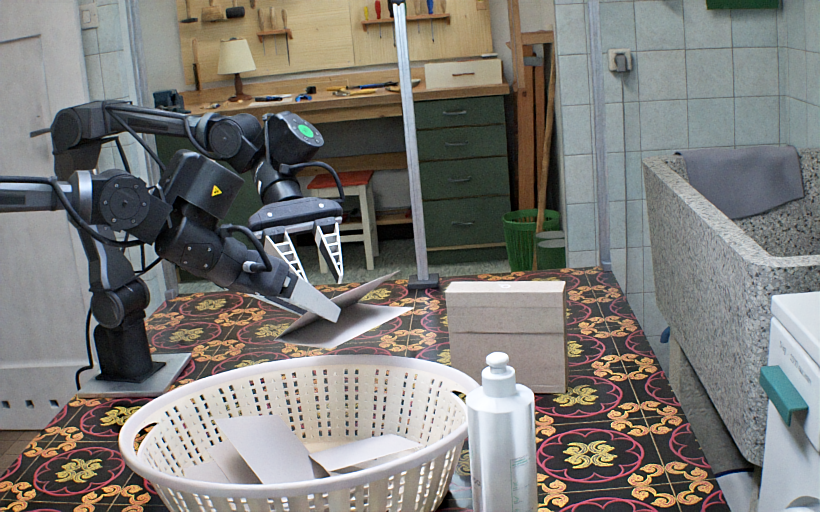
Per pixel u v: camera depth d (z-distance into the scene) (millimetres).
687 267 1612
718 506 871
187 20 4489
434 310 1556
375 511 835
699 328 1569
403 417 1061
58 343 2702
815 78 2251
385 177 4755
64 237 2597
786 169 1942
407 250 4595
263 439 968
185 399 1023
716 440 2051
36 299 2660
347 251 4682
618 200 2652
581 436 1060
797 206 1967
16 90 2465
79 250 2595
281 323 1559
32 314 2675
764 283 1176
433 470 868
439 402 1021
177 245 838
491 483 763
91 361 1358
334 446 1085
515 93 4092
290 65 4582
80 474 1057
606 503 908
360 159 4687
